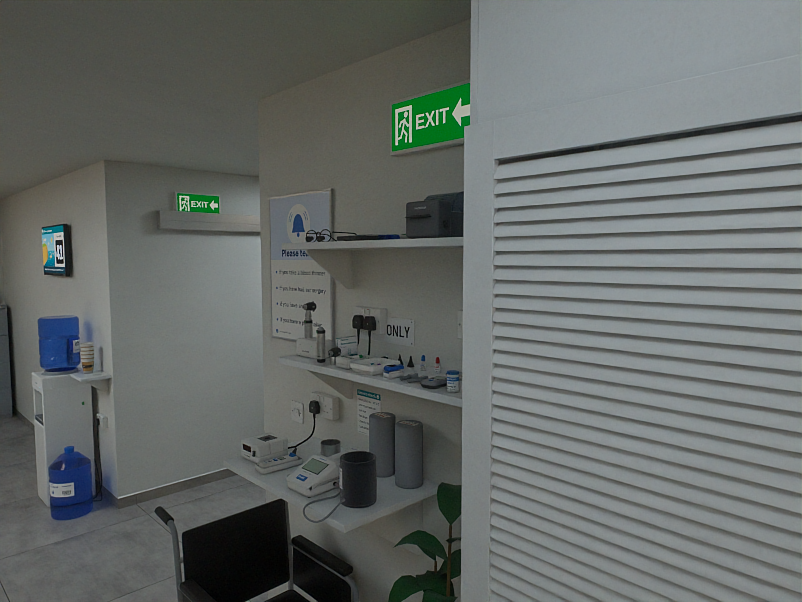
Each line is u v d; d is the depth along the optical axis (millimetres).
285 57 1962
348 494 1655
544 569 1005
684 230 816
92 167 4185
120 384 4157
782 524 739
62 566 3412
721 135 774
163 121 2878
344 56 1953
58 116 2775
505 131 1008
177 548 1998
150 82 2240
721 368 786
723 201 770
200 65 2043
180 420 4487
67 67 2063
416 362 1878
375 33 1753
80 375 4119
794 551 738
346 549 2211
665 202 826
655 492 864
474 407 1094
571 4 926
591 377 919
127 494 4235
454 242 1419
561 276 949
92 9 1582
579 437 940
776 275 733
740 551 776
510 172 1010
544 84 970
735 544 781
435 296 1801
